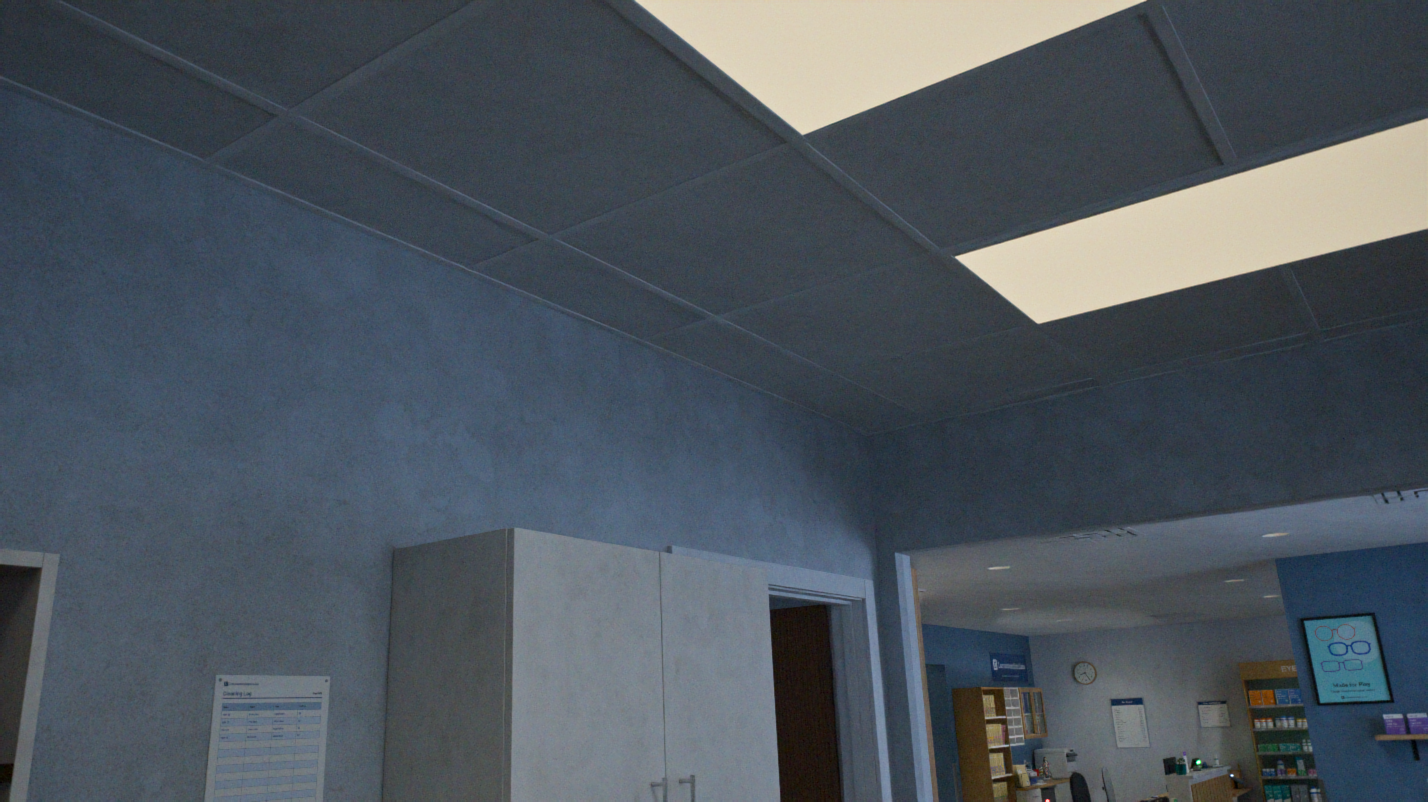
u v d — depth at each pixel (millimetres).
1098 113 1856
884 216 2196
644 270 2415
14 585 1309
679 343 2885
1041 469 3497
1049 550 6918
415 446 2166
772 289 2551
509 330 2463
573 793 1876
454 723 1869
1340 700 7354
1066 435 3473
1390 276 2634
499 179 1991
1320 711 7417
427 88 1702
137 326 1742
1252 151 2006
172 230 1827
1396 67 1758
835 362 3093
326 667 1898
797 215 2183
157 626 1670
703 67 1656
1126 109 1847
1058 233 2292
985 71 1698
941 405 3569
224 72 1639
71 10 1483
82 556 1600
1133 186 2122
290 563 1882
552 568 1948
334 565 1954
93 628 1593
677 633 2212
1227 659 13254
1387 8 1606
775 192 2084
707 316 2693
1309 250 2434
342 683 1918
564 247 2275
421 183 1993
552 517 2454
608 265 2372
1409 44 1697
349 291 2110
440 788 1855
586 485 2574
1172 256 2434
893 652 3660
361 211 2089
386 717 1976
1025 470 3528
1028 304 2685
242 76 1651
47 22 1510
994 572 7891
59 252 1664
